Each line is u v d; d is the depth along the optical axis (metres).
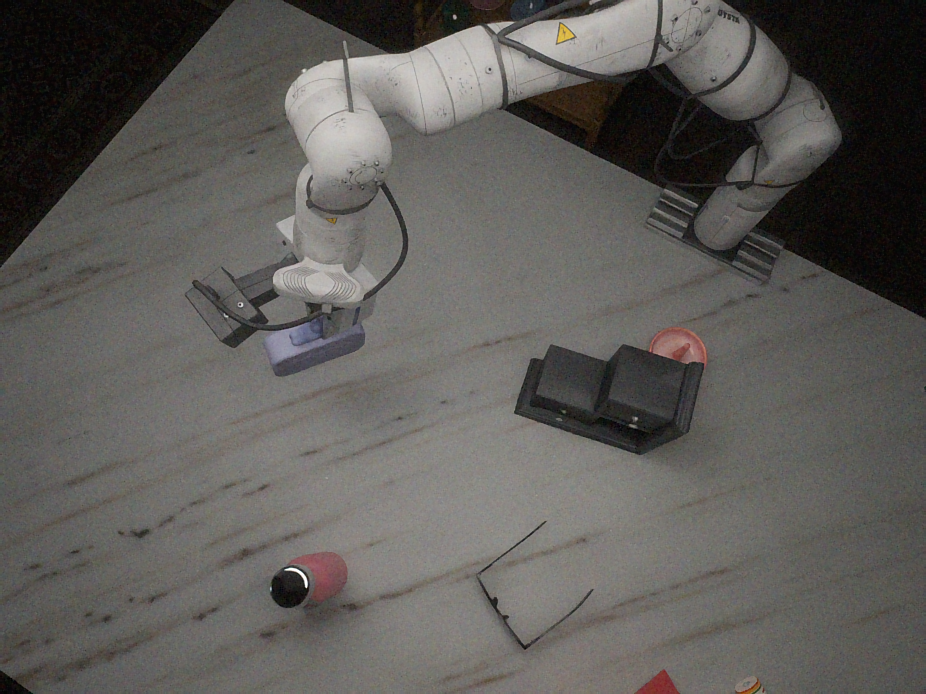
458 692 0.948
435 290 1.139
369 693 0.946
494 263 1.157
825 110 0.821
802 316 1.136
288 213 1.180
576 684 0.954
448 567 1.000
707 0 0.525
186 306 1.122
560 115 2.062
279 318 1.118
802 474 1.053
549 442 1.062
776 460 1.059
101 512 1.016
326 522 1.018
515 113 2.282
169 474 1.036
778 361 1.110
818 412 1.084
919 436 1.075
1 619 0.967
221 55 1.282
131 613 0.973
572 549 1.012
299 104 0.494
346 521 1.019
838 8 2.449
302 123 0.493
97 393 1.073
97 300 1.123
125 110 2.248
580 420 1.049
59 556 0.996
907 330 1.131
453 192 1.198
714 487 1.044
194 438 1.054
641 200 1.200
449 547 1.009
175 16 2.374
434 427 1.066
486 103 0.522
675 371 0.883
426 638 0.970
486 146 1.229
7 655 0.953
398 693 0.947
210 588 0.985
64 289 1.128
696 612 0.987
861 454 1.064
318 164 0.490
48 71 2.292
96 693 0.940
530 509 1.029
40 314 1.113
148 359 1.092
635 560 1.008
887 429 1.078
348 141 0.476
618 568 1.004
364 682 0.950
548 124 2.270
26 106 2.247
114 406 1.067
